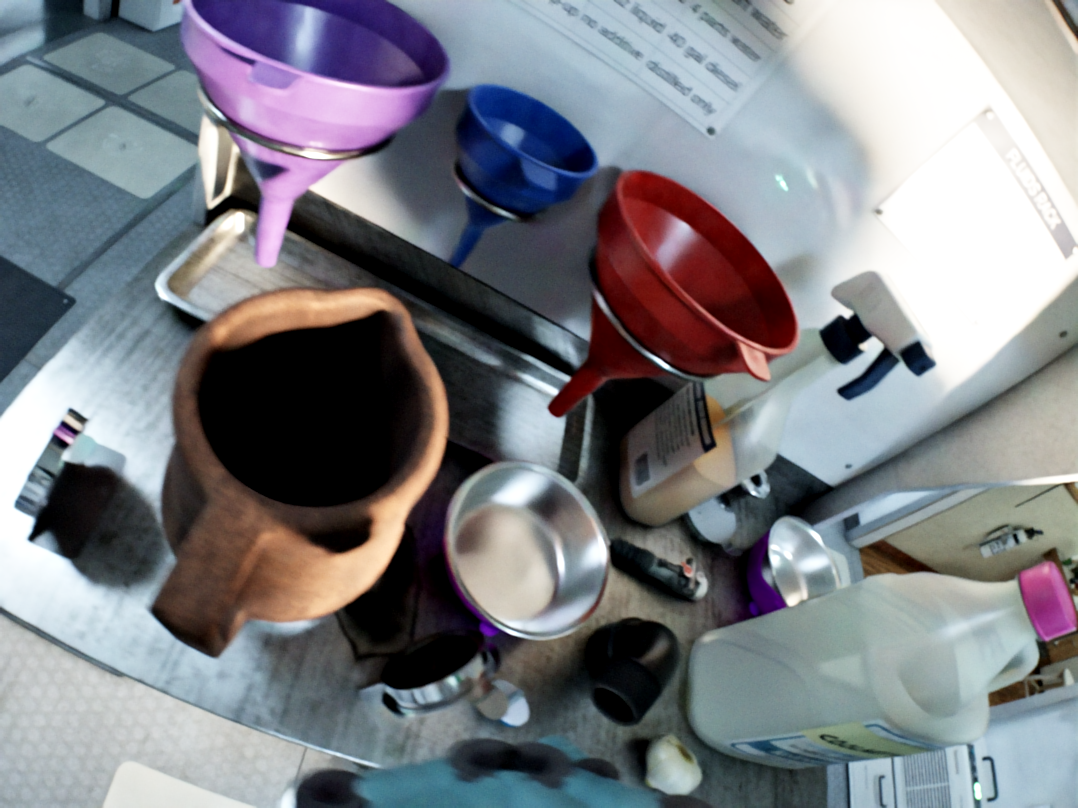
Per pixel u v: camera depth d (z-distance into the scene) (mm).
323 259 430
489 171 272
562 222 398
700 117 318
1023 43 167
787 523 531
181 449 156
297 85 198
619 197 275
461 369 464
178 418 159
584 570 384
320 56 295
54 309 1097
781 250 381
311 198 411
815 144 315
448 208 403
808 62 278
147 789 730
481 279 451
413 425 221
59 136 1336
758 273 356
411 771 93
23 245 1116
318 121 217
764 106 305
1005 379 422
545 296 454
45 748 662
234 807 797
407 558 349
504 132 328
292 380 255
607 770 147
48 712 701
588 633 388
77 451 200
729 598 485
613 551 430
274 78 183
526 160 260
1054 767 1127
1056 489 2006
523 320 477
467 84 327
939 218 328
